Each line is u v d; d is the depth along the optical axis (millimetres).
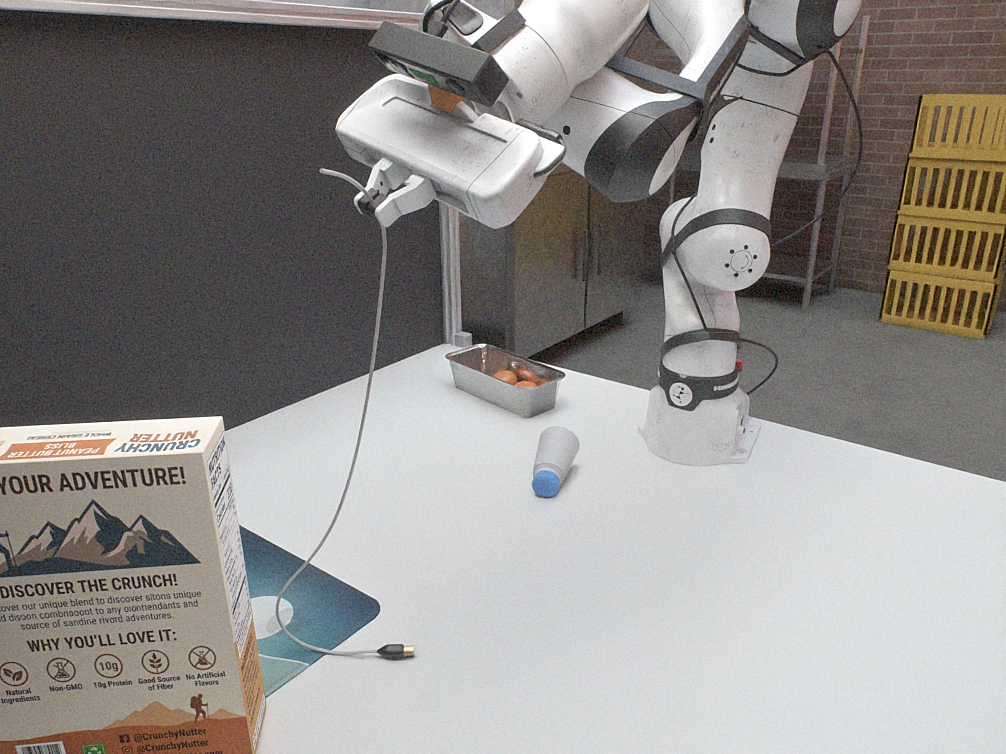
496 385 1357
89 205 1035
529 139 571
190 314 1190
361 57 1350
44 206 990
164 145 1100
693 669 773
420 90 632
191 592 599
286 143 1264
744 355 3779
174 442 571
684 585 900
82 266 1045
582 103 692
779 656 790
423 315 1629
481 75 538
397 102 651
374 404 1391
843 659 786
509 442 1247
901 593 886
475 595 883
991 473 2668
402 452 1215
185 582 595
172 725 643
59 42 964
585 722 711
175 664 621
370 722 711
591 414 1349
